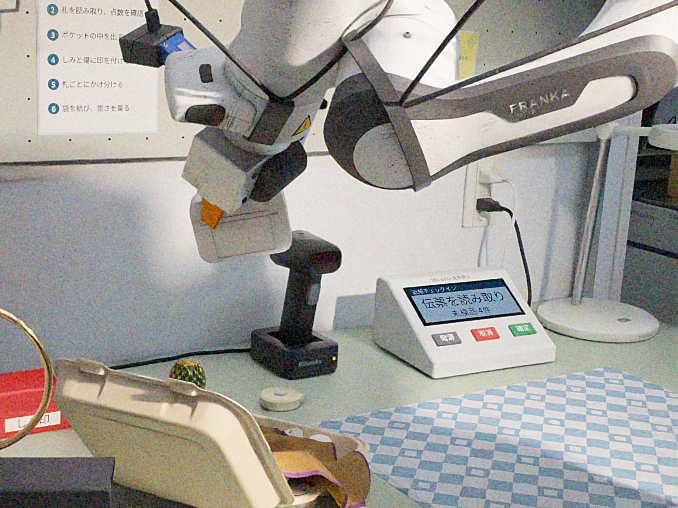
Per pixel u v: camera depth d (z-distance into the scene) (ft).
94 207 4.754
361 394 4.671
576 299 5.951
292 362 4.773
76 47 4.439
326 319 5.572
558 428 4.410
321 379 4.827
